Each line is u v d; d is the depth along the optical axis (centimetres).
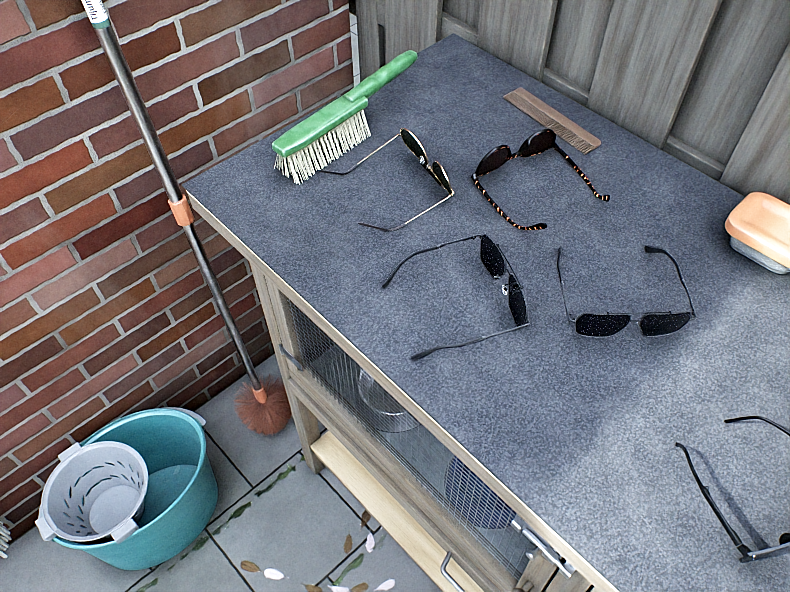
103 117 114.9
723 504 67.2
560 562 82.0
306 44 136.8
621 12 93.4
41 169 112.6
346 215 91.5
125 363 155.7
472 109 105.2
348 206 92.5
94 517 153.7
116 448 150.6
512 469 69.5
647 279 84.6
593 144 99.4
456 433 72.0
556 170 96.7
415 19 126.0
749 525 65.9
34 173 112.2
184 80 121.8
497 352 78.1
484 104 105.9
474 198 93.4
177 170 132.9
